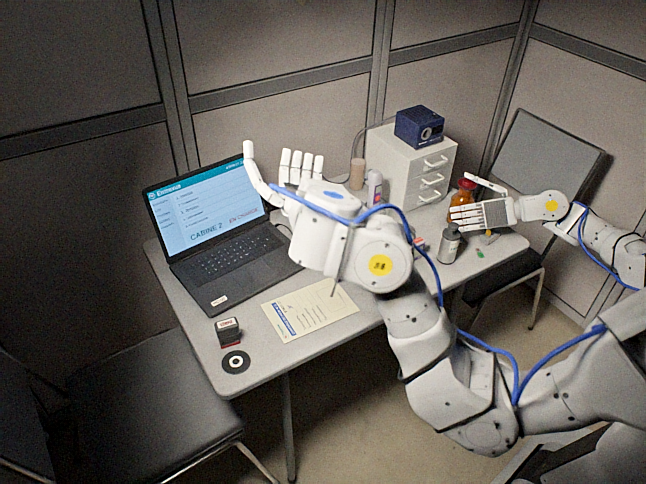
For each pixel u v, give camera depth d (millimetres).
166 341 1517
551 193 1283
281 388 1301
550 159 1795
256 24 1311
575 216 1287
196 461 1267
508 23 1819
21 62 1079
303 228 640
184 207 1325
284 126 1551
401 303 652
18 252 1326
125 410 1342
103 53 1155
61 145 1223
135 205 1432
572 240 1293
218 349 1159
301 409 1854
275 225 1489
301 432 1786
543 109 1933
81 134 1230
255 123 1488
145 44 1193
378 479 1664
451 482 1660
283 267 1347
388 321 678
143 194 1251
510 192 2220
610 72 1666
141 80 1237
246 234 1449
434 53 1702
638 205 1737
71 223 1359
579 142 1702
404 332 669
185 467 1255
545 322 2190
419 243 1358
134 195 1412
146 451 1257
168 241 1323
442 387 667
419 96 1792
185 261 1359
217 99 1370
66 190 1298
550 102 1897
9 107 1117
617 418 608
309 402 1877
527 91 1968
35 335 1508
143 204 1444
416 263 1390
